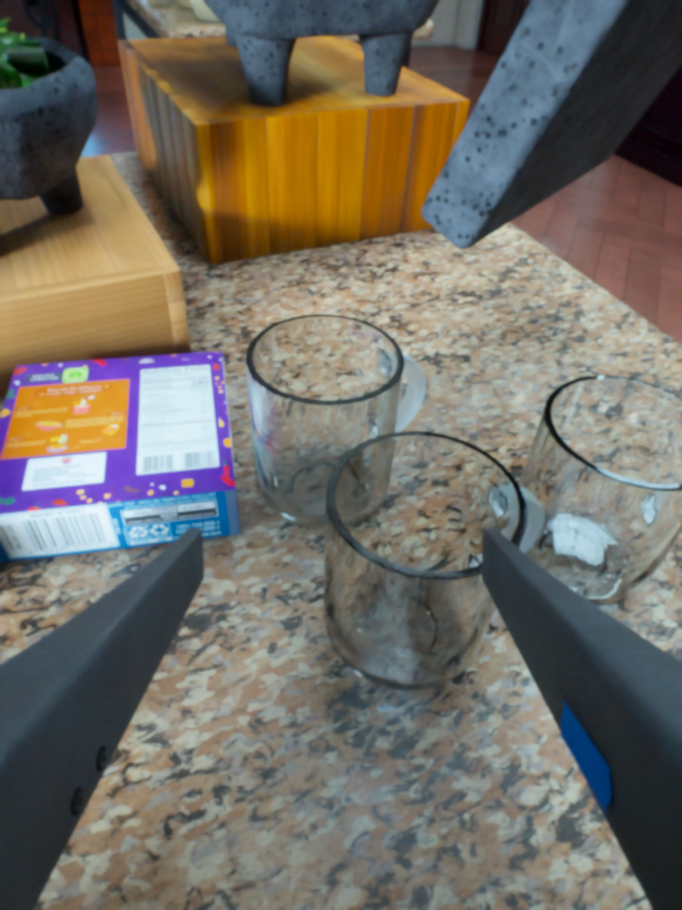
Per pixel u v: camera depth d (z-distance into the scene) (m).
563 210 3.070
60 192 0.475
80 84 0.398
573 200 3.167
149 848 0.245
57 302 0.412
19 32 4.366
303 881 0.240
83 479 0.333
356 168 0.585
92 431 0.361
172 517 0.338
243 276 0.575
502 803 0.263
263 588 0.334
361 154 0.579
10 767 0.071
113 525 0.334
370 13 0.511
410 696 0.294
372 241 0.638
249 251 0.593
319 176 0.575
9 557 0.336
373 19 0.516
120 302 0.431
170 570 0.137
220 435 0.363
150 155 0.705
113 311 0.433
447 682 0.300
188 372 0.405
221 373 0.405
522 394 0.465
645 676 0.088
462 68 5.066
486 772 0.271
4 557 0.335
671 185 3.379
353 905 0.235
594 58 0.268
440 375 0.478
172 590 0.138
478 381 0.475
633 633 0.102
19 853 0.073
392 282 0.579
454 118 0.595
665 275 2.623
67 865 0.240
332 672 0.301
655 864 0.075
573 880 0.244
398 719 0.286
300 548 0.354
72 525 0.328
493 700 0.295
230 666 0.301
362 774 0.268
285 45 0.512
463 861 0.247
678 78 3.245
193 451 0.352
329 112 0.542
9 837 0.071
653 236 2.897
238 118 0.519
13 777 0.072
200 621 0.318
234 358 0.482
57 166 0.415
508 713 0.290
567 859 0.249
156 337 0.460
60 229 0.471
